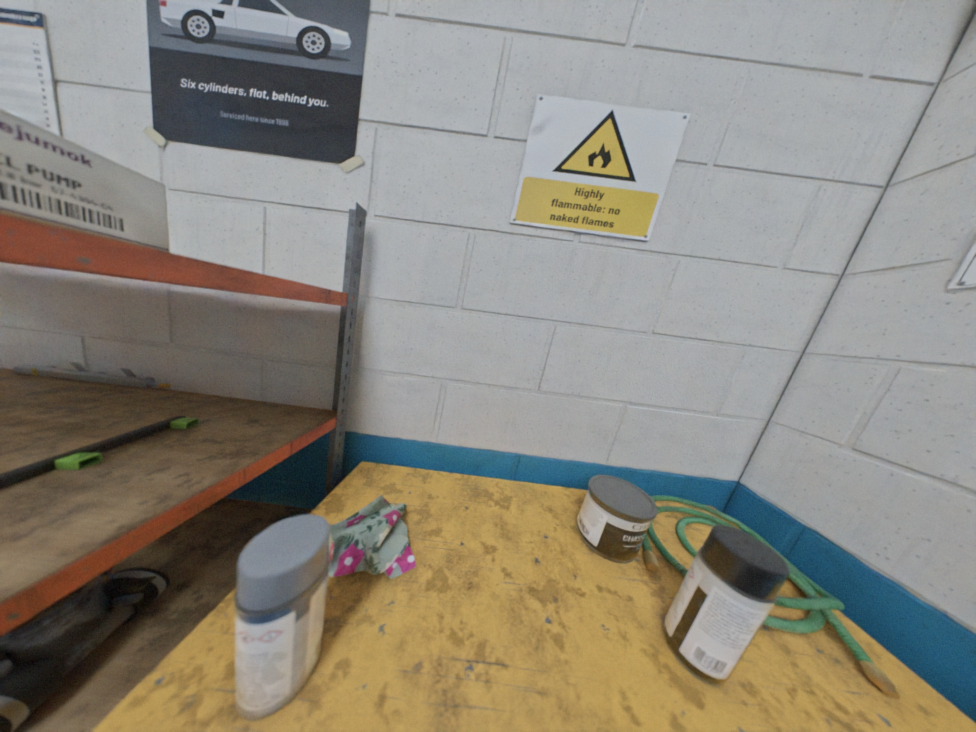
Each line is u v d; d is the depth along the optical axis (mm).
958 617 323
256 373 589
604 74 449
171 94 471
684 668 284
